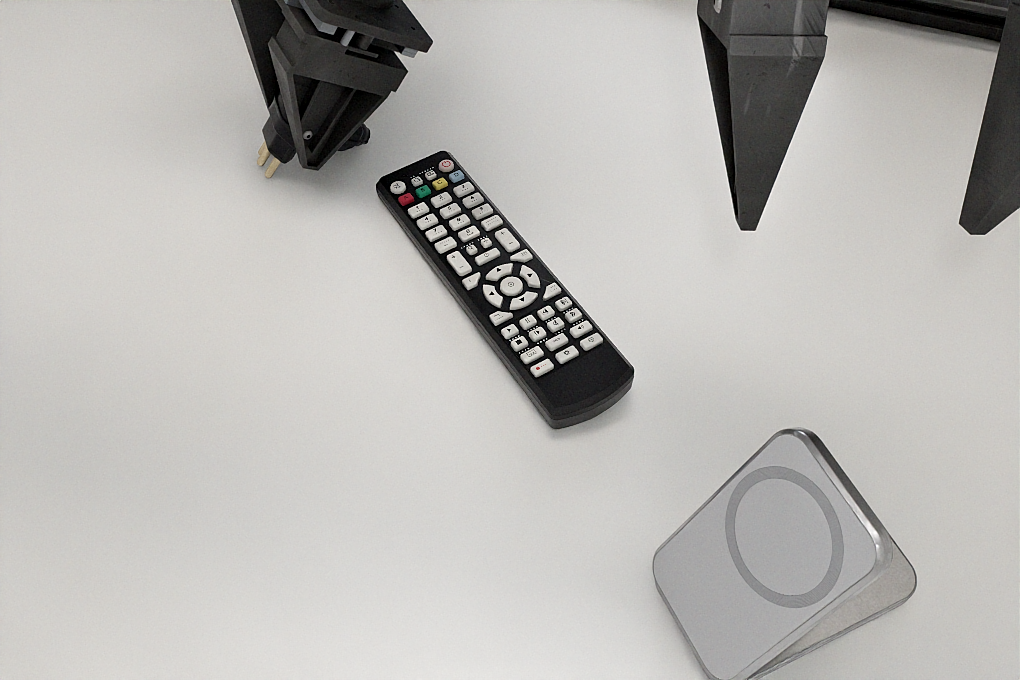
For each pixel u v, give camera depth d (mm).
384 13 518
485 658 447
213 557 474
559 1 695
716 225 584
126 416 516
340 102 558
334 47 501
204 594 464
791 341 539
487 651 449
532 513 485
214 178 606
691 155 614
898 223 584
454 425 512
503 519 484
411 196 575
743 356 534
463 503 488
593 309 551
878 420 512
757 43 260
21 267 569
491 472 497
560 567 470
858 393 521
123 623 456
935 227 582
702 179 604
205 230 583
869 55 663
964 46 668
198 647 450
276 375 529
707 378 527
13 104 641
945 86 647
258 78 588
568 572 469
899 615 457
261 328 545
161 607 460
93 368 532
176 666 446
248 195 598
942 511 485
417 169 591
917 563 470
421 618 457
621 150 617
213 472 498
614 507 487
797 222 585
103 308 553
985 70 655
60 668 445
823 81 650
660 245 576
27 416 516
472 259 548
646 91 645
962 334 541
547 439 507
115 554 475
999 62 320
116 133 627
